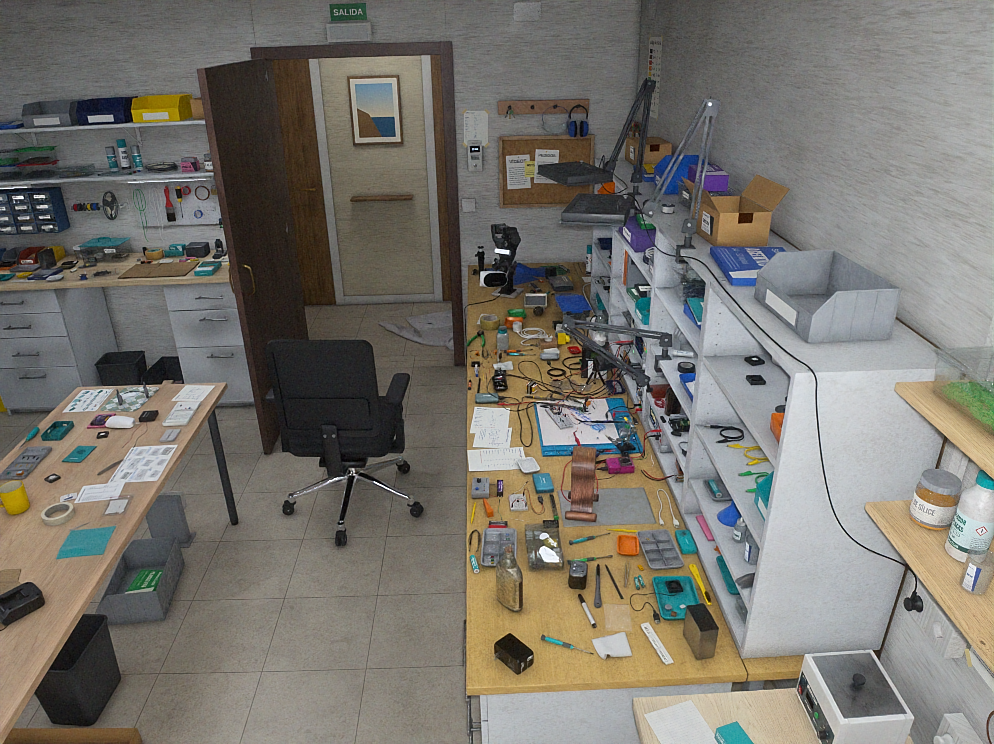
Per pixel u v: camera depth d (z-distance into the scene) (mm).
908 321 1688
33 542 2272
